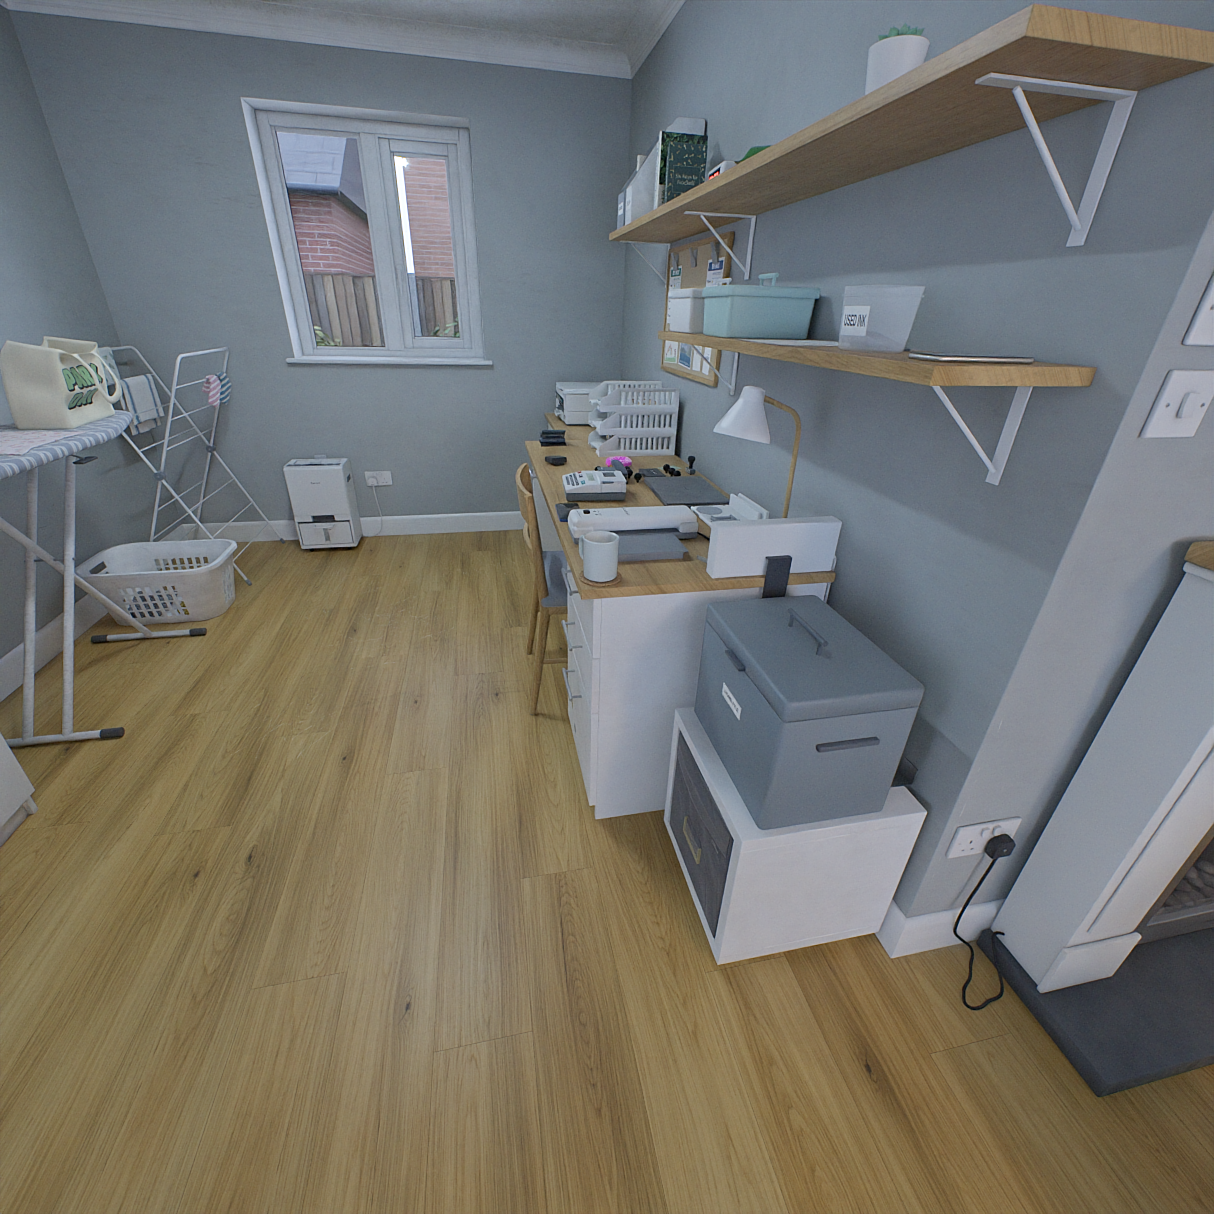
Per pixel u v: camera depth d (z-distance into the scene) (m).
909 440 1.128
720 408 2.010
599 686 1.388
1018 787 1.093
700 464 2.234
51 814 1.568
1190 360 0.728
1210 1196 0.940
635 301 2.973
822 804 1.064
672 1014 1.162
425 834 1.541
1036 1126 1.015
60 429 1.886
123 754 1.780
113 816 1.567
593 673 1.368
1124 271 0.736
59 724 1.897
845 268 1.284
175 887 1.383
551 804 1.646
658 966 1.247
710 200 1.465
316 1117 1.000
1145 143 0.703
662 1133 0.993
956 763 1.068
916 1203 0.923
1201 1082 1.081
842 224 1.284
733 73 1.741
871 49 0.820
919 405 1.096
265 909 1.339
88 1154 0.949
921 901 1.216
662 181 1.883
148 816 1.570
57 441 1.731
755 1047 1.113
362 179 2.874
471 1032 1.124
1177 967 1.225
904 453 1.144
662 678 1.416
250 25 2.414
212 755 1.787
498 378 3.259
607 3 2.276
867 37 1.165
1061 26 0.582
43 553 1.832
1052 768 1.087
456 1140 0.977
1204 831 1.011
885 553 1.220
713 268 1.957
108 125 2.473
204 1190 0.914
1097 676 0.986
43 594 2.234
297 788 1.675
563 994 1.190
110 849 1.473
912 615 1.154
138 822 1.552
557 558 2.095
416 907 1.354
